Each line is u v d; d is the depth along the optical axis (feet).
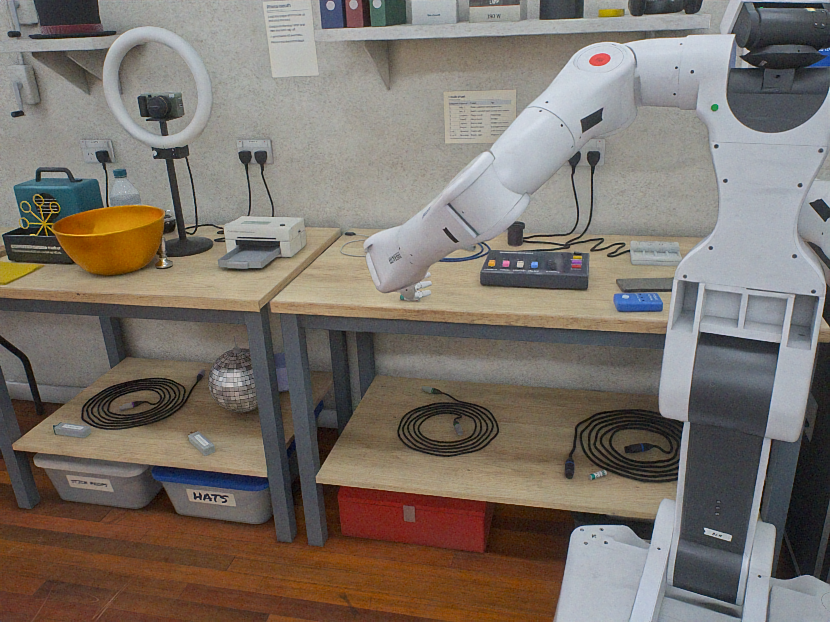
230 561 6.644
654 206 6.884
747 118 3.237
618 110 3.395
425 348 8.032
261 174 7.570
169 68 7.436
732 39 3.225
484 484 6.262
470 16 6.042
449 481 6.321
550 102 3.199
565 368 7.745
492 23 5.779
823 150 3.113
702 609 4.306
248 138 7.539
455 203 3.190
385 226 7.577
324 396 8.587
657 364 7.494
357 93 7.101
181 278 6.367
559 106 3.183
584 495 6.067
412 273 3.867
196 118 6.565
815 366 5.071
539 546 6.660
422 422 7.210
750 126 3.239
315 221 7.734
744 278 3.385
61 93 7.821
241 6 7.026
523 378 7.904
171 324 8.680
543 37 6.528
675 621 4.258
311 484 6.507
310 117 7.302
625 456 6.558
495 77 6.754
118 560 6.717
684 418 3.671
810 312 3.598
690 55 3.265
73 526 7.195
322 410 8.616
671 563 4.307
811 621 4.198
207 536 6.976
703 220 6.833
